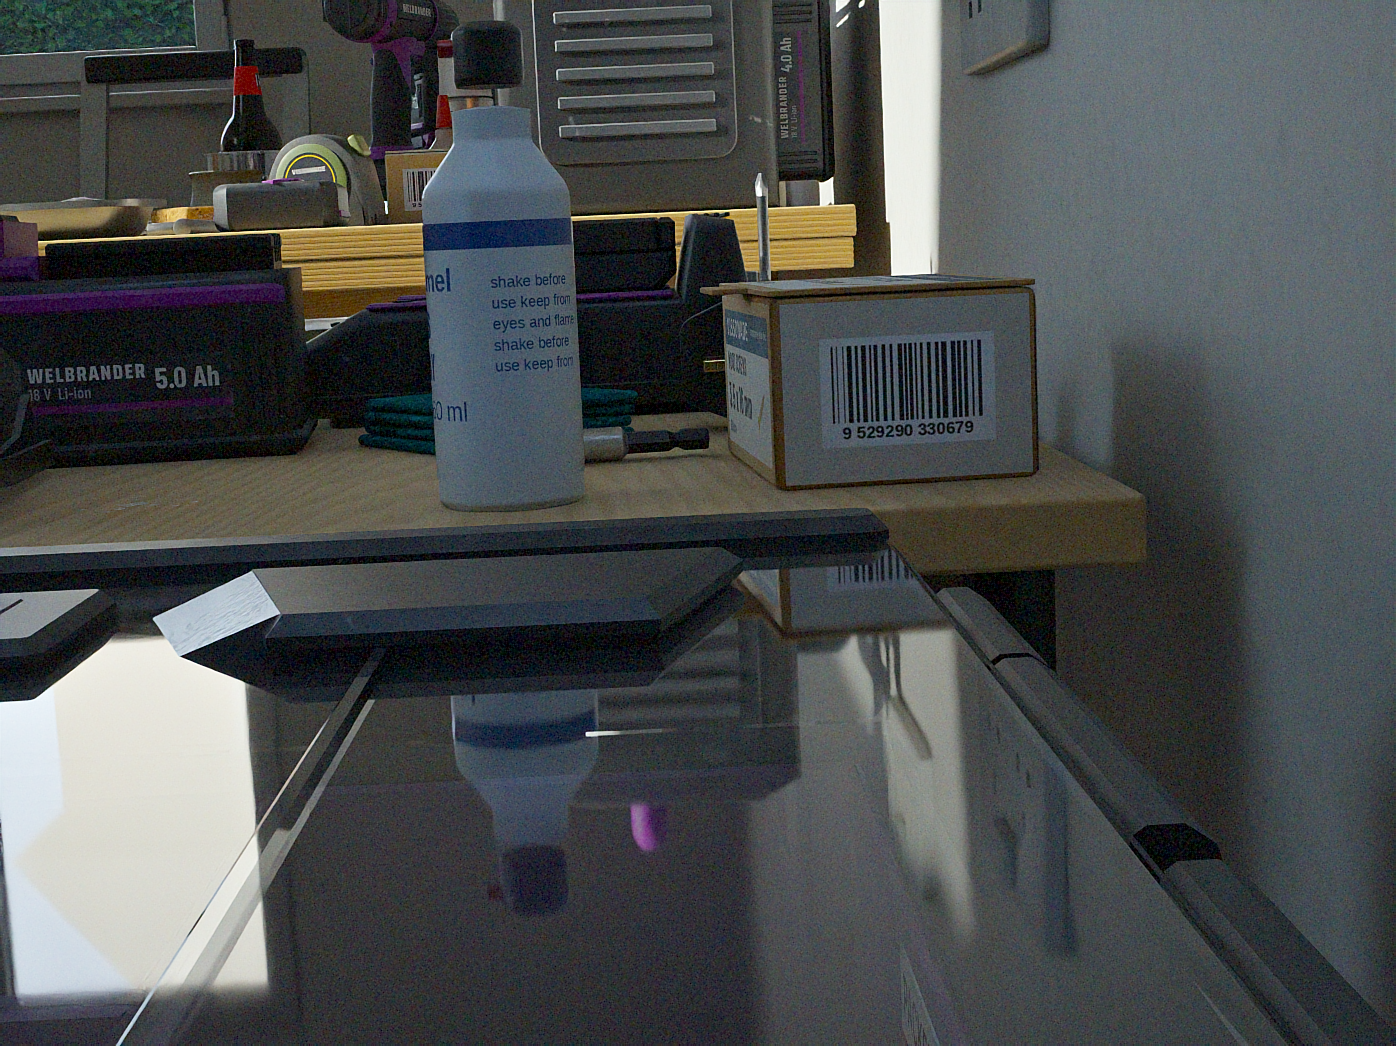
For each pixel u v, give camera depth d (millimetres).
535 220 515
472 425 520
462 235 514
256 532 506
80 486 626
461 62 519
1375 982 422
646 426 739
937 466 543
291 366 690
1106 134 629
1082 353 680
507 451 520
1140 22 580
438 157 1290
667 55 1179
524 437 520
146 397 682
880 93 1204
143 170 4205
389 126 2001
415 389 778
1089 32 646
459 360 519
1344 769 436
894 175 1157
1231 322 505
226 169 2476
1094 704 687
